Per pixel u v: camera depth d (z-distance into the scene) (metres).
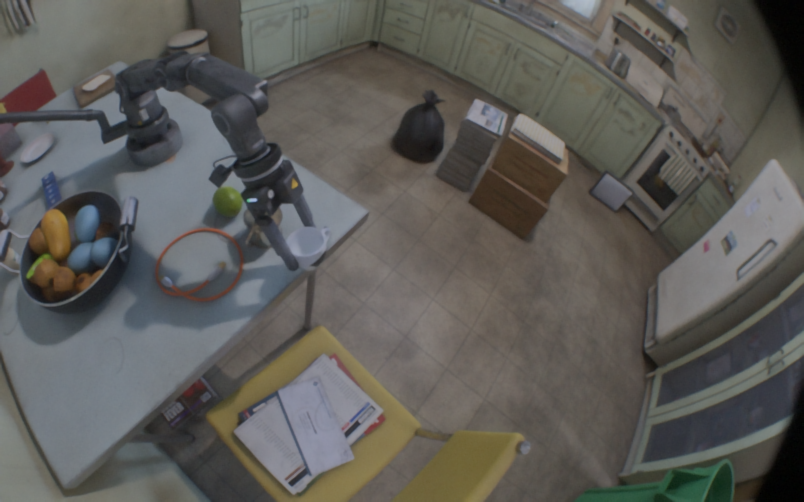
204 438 1.011
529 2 1.752
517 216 1.495
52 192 0.630
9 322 0.462
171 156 0.715
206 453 0.980
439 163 1.851
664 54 0.999
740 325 0.409
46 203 0.637
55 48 1.232
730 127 0.719
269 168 0.389
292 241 0.511
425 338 1.258
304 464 0.600
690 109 1.041
